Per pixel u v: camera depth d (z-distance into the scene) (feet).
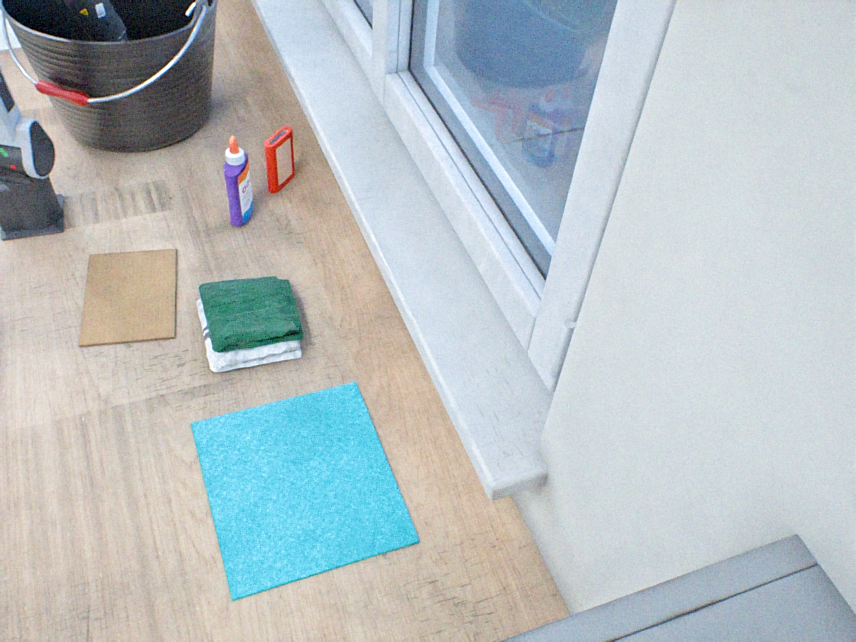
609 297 2.243
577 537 2.802
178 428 3.435
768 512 1.804
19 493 3.194
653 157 1.911
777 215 1.577
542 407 3.093
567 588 2.987
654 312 2.051
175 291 3.926
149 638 2.860
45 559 3.025
